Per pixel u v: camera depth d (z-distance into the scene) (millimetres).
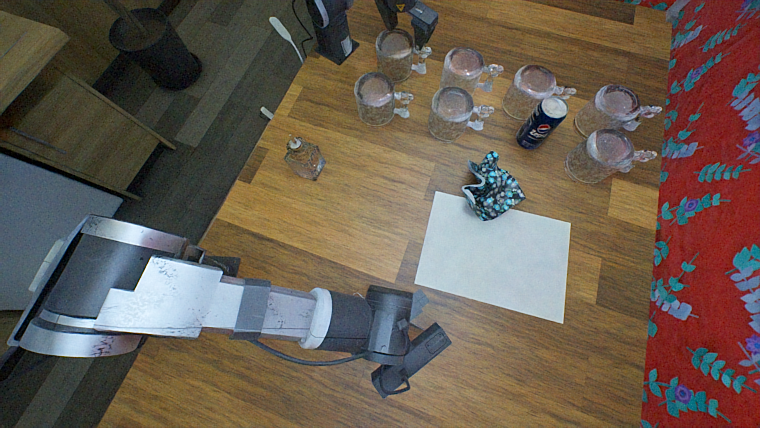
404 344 313
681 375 451
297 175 647
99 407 1177
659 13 776
